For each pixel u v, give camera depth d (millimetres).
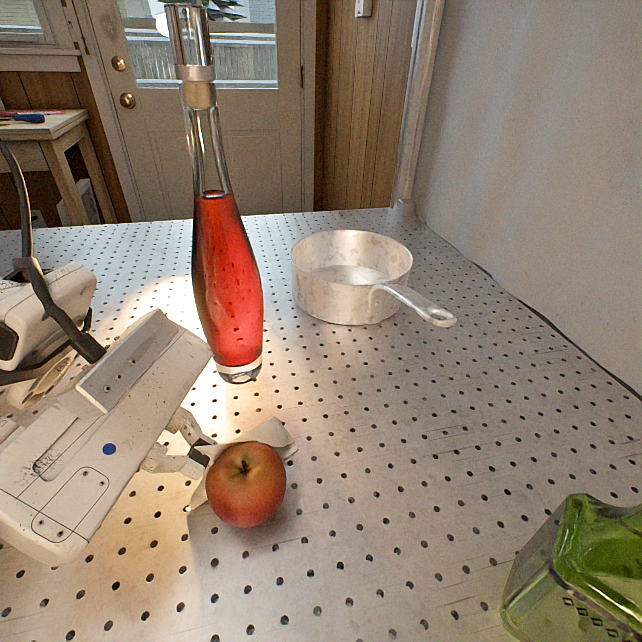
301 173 2083
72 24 1479
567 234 530
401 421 415
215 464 303
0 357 219
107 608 270
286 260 733
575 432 408
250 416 416
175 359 329
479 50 655
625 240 450
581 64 475
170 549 303
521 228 605
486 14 628
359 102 1472
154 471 282
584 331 519
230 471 295
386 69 1223
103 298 608
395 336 541
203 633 260
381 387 457
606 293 482
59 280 229
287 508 333
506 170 628
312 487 349
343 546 308
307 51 1735
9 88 1543
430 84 808
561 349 524
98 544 305
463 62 705
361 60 1399
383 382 464
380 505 337
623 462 378
